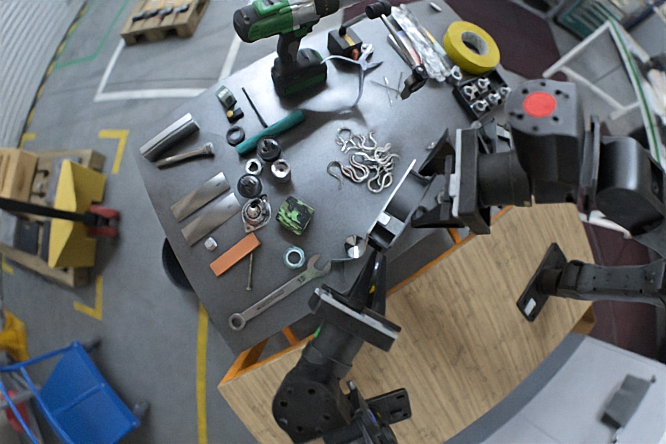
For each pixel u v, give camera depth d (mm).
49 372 1123
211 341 1266
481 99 536
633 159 127
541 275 493
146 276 1278
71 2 1270
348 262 495
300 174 507
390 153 521
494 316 495
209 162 500
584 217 1218
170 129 462
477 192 246
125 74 1394
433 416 465
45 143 1306
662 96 722
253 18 301
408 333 483
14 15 693
